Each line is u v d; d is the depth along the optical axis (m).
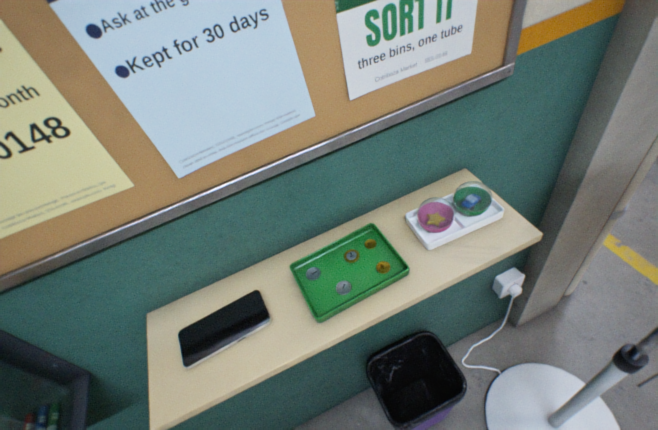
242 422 1.085
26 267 0.452
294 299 0.575
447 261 0.567
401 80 0.497
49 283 0.499
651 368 1.215
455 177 0.687
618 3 0.577
